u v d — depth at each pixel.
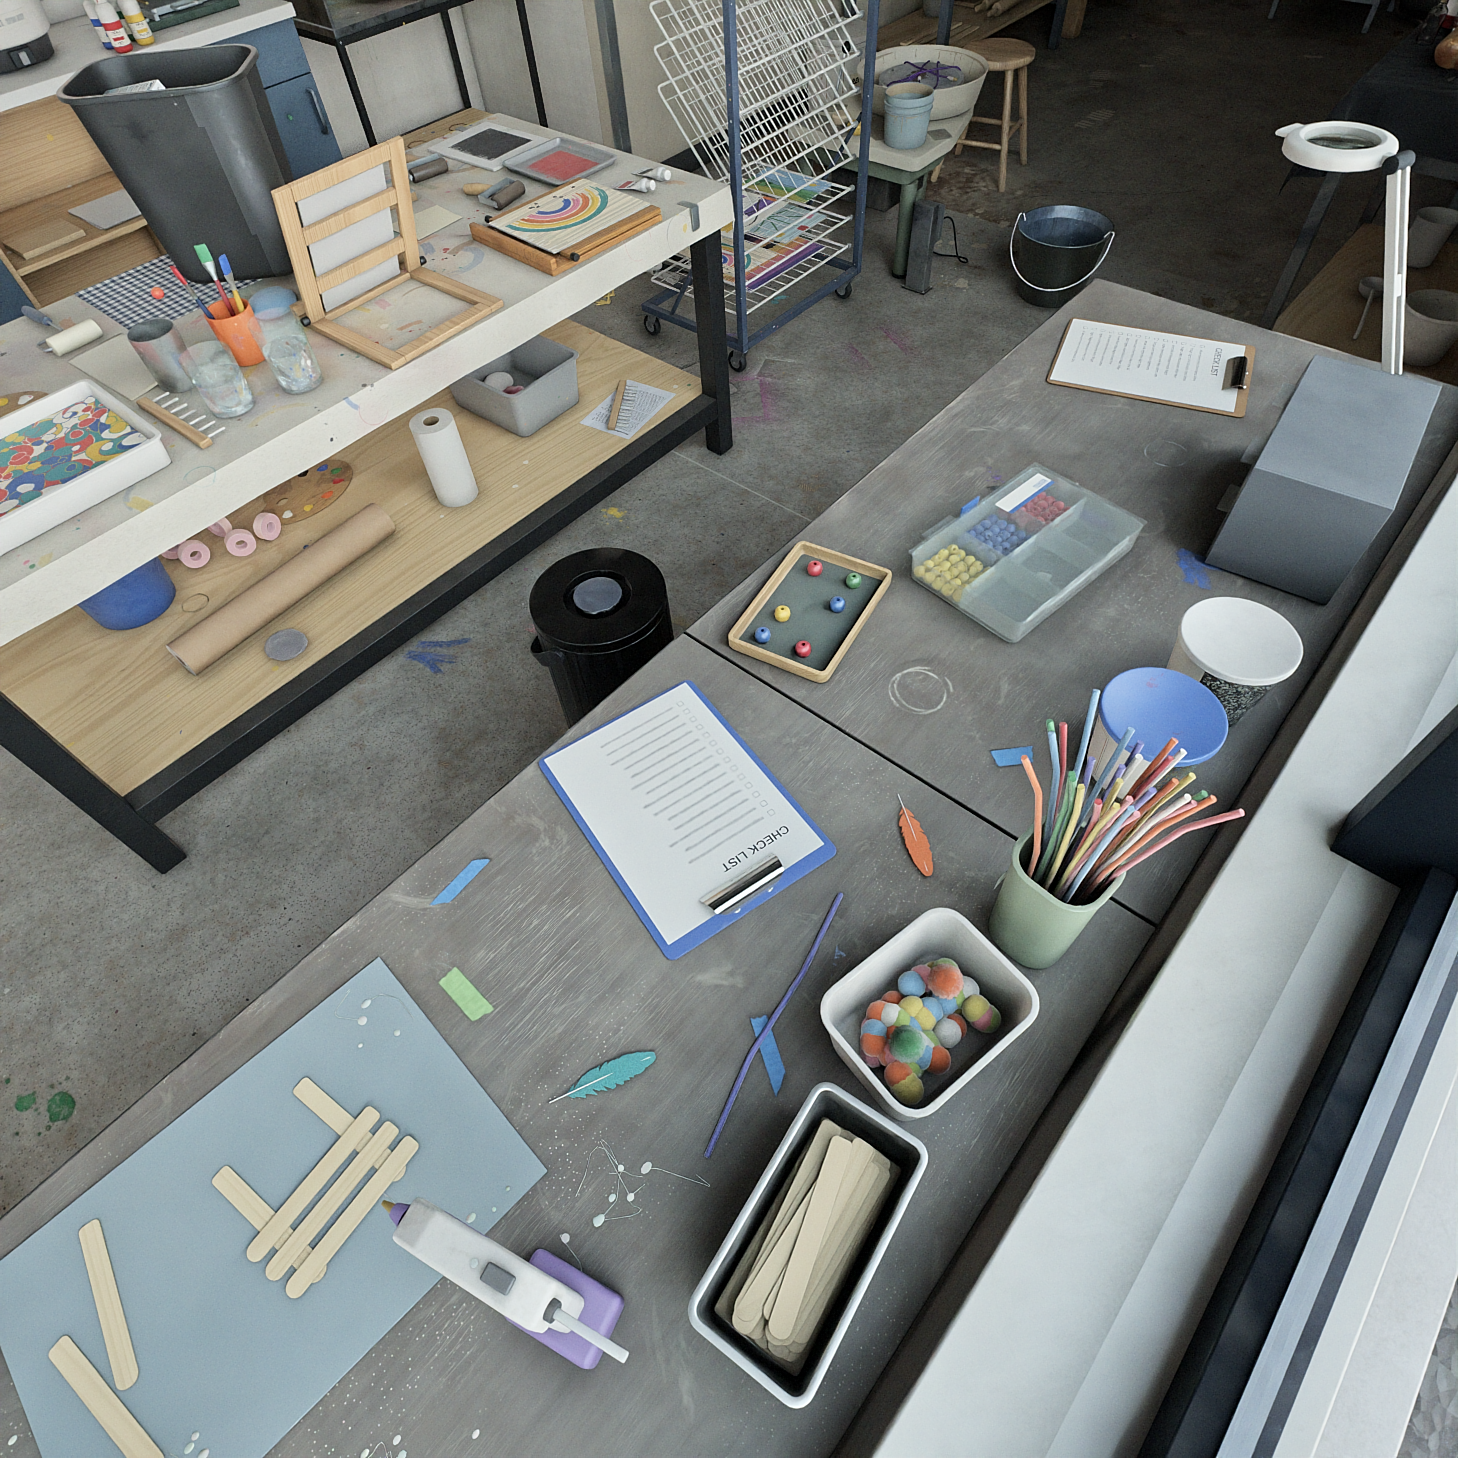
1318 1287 0.603
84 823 2.044
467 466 2.305
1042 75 4.521
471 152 2.357
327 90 3.573
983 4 4.428
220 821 2.026
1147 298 1.659
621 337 3.207
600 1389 0.709
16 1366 0.739
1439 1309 0.650
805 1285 0.668
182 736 1.927
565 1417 0.700
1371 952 0.791
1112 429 1.425
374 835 1.981
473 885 0.990
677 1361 0.718
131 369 1.788
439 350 1.783
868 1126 0.743
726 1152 0.810
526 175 2.253
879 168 3.106
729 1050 0.865
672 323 3.246
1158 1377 0.620
